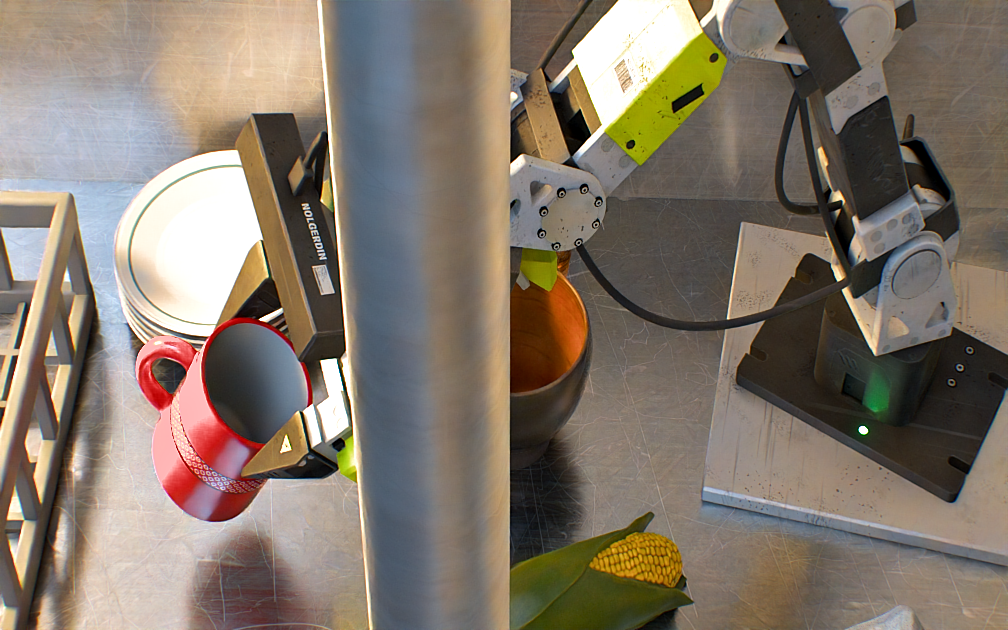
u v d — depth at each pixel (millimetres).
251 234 1312
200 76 1328
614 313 1313
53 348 1289
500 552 270
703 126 1343
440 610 268
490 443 250
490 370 241
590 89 1003
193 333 1234
